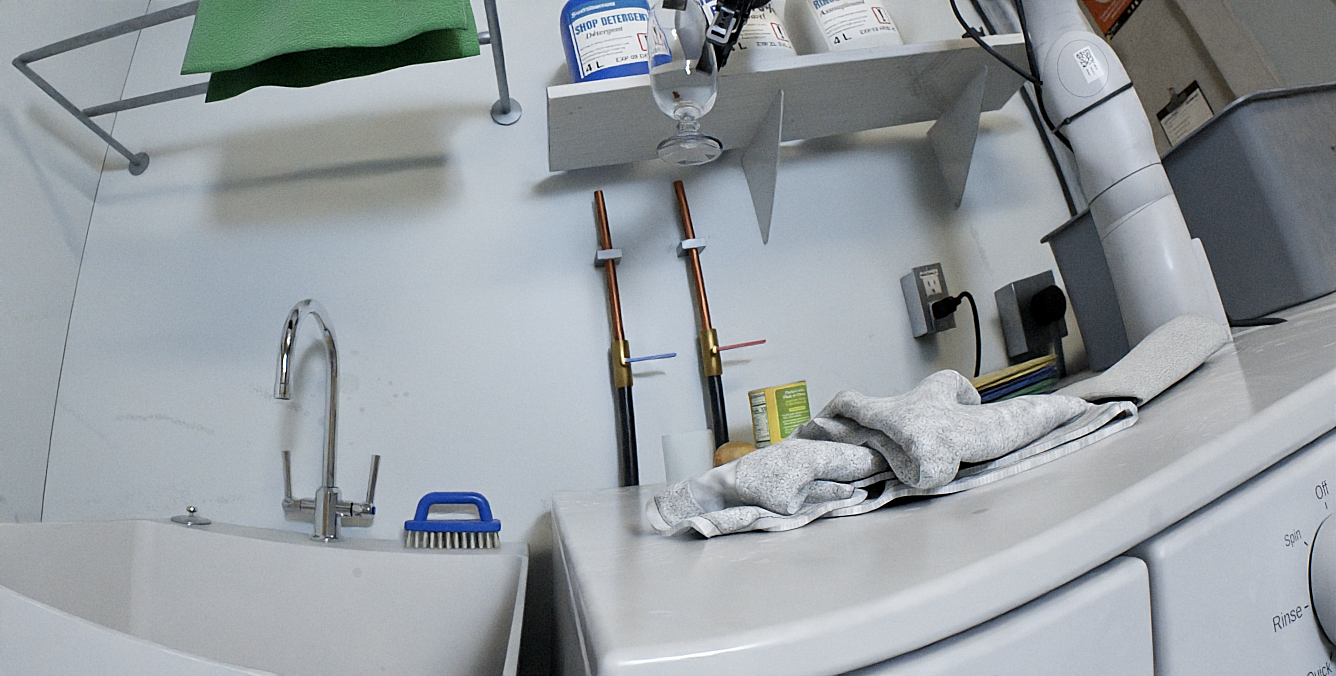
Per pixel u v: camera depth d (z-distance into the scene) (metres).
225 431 0.939
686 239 0.812
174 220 1.193
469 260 0.952
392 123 1.132
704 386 0.729
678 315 0.792
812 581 0.129
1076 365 0.442
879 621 0.087
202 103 1.330
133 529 0.752
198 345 1.036
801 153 0.827
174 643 0.660
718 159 0.880
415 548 0.690
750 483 0.241
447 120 1.095
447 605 0.605
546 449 0.769
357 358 0.933
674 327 0.786
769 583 0.142
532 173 0.988
